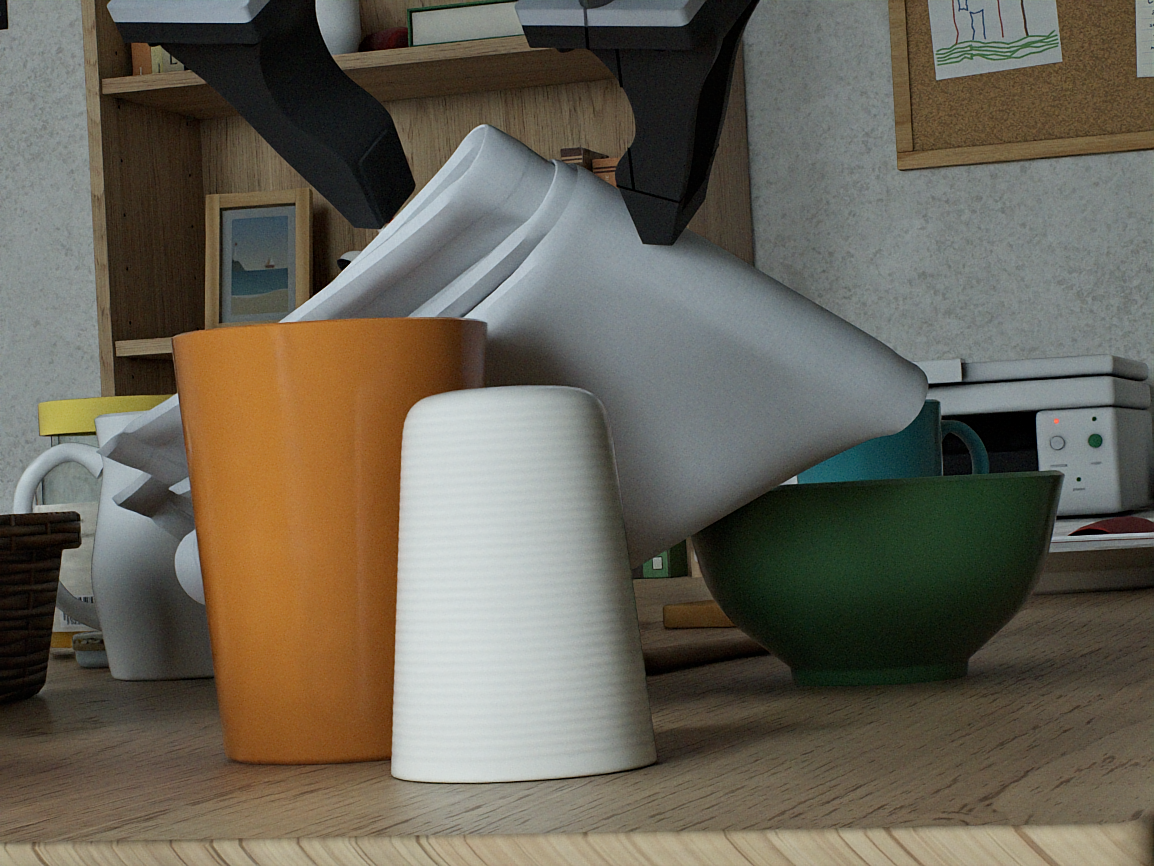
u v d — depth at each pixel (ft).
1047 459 9.566
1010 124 10.995
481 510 1.921
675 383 2.323
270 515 2.101
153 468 2.653
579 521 1.934
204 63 2.289
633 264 2.220
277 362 2.089
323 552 2.094
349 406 2.090
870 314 11.196
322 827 1.702
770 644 2.633
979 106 11.029
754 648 3.111
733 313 2.254
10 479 12.288
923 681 2.604
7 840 1.723
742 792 1.769
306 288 11.321
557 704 1.910
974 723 2.158
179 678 3.247
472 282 2.269
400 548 1.976
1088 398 9.526
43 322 12.240
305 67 2.313
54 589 3.084
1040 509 2.585
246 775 2.057
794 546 2.536
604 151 11.404
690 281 2.236
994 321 11.055
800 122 11.275
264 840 1.662
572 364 2.314
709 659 3.031
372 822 1.714
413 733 1.941
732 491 2.410
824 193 11.248
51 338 12.230
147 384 11.295
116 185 11.129
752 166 11.332
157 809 1.855
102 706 2.877
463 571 1.922
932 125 11.083
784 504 2.530
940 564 2.525
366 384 2.092
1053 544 4.687
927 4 11.086
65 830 1.761
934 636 2.570
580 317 2.263
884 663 2.590
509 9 10.610
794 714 2.328
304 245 11.360
